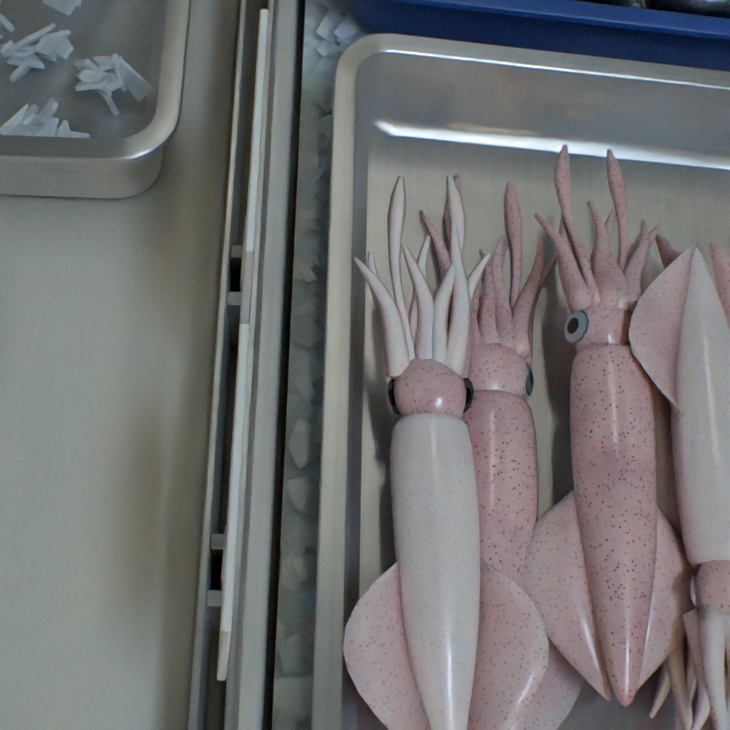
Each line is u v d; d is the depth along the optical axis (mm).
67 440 541
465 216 564
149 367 556
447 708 494
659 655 521
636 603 509
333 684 478
